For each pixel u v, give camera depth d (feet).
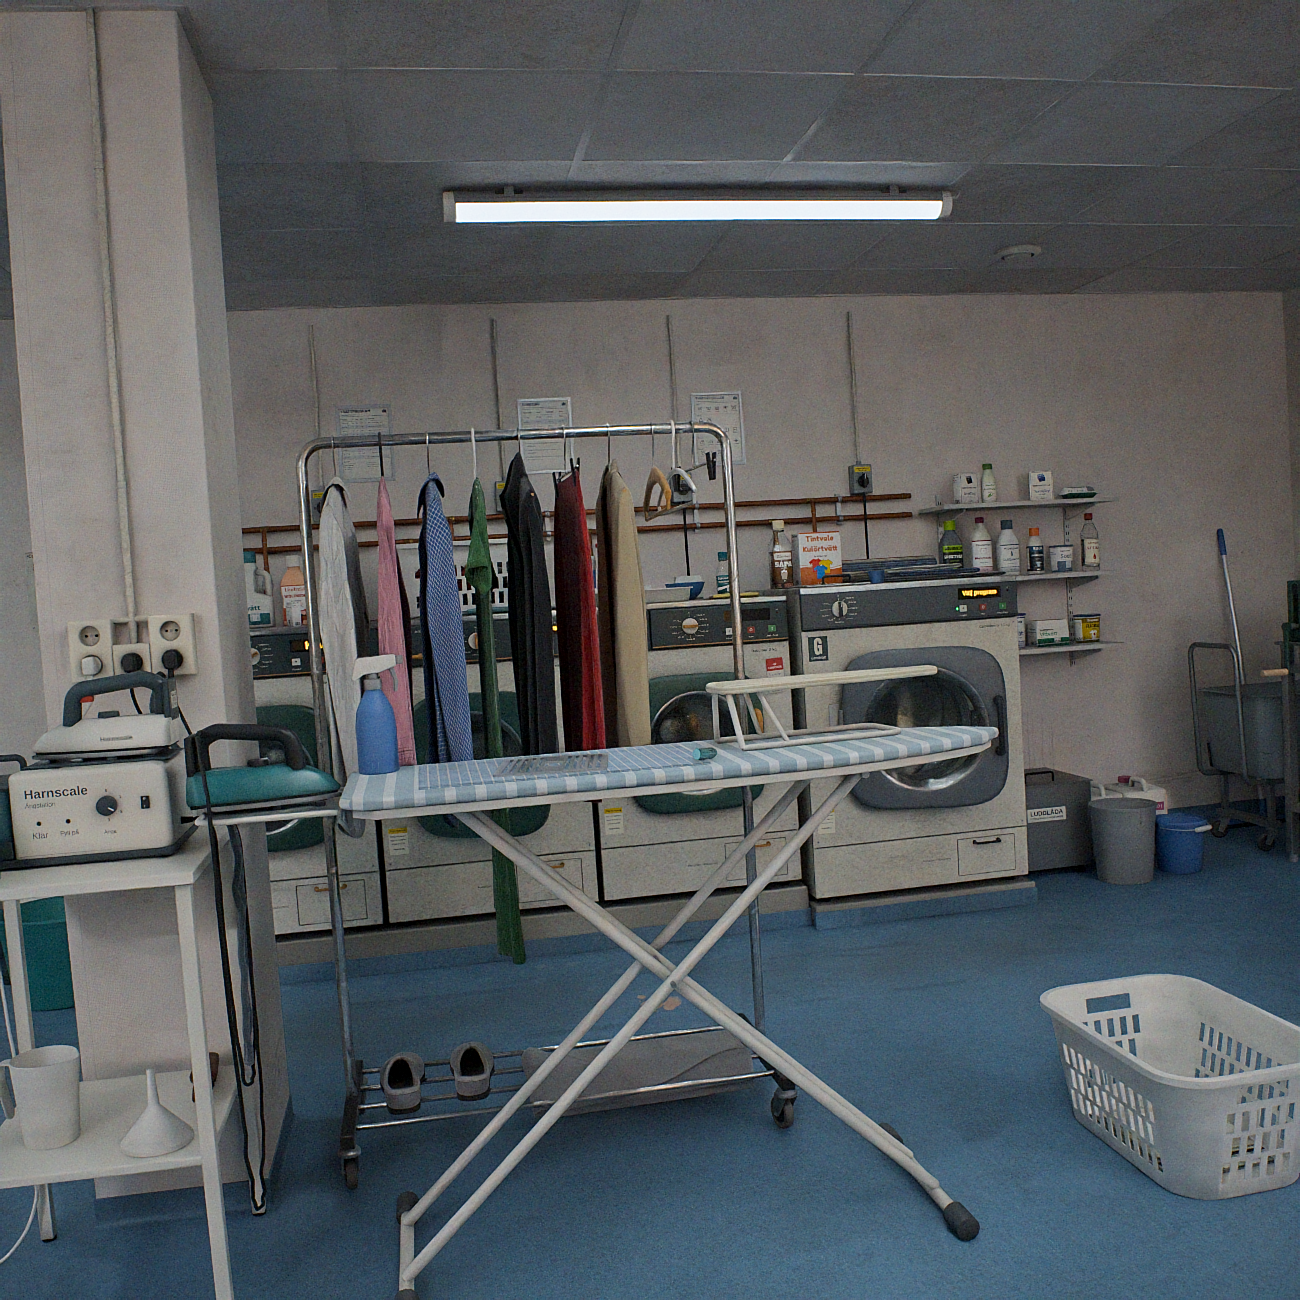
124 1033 7.995
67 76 7.684
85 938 7.927
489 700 8.419
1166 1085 7.422
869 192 12.358
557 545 9.618
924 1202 7.745
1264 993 10.987
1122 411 18.090
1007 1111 8.981
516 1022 11.609
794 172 11.859
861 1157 8.424
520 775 6.999
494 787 6.723
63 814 6.858
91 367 7.790
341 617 8.085
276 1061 9.073
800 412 17.196
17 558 15.418
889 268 15.832
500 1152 8.860
